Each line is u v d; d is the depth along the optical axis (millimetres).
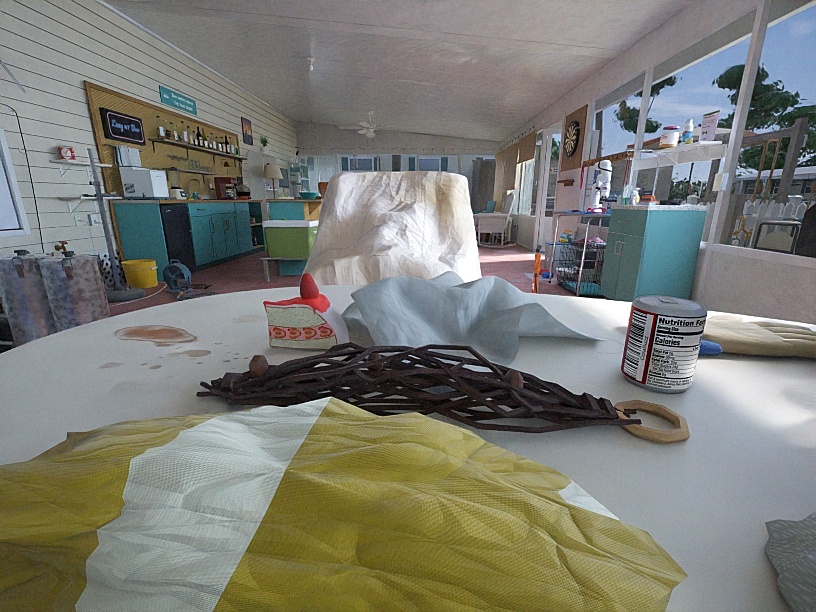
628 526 184
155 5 3942
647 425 338
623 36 3611
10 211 3132
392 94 6462
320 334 492
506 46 4088
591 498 220
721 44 3159
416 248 1517
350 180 2115
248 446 225
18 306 1281
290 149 9744
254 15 3945
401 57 4716
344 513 176
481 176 10879
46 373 434
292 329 494
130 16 4286
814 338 492
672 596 192
